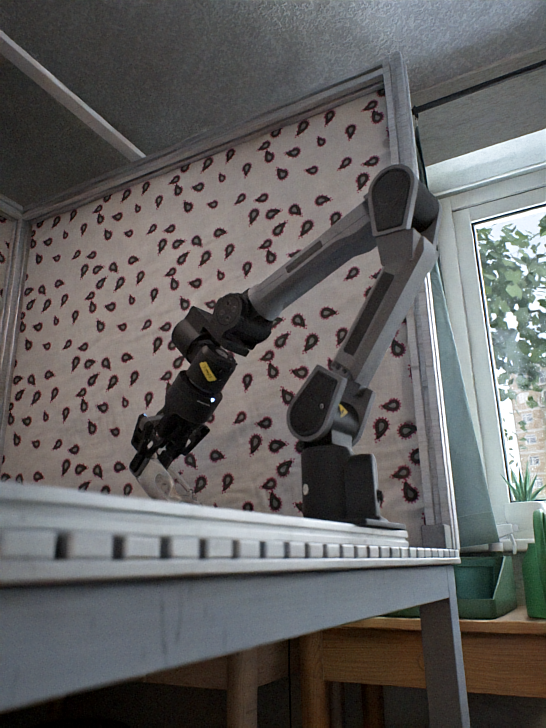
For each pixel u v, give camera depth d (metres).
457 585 1.278
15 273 1.650
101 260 1.544
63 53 1.811
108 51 1.807
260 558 0.409
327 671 1.212
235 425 1.205
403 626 1.136
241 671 1.178
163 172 1.513
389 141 1.213
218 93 1.976
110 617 0.286
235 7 1.671
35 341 1.584
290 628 0.440
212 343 0.890
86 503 0.287
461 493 1.425
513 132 1.776
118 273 1.499
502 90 1.832
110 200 1.594
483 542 1.367
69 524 0.276
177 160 1.469
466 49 1.822
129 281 1.472
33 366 1.560
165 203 1.486
